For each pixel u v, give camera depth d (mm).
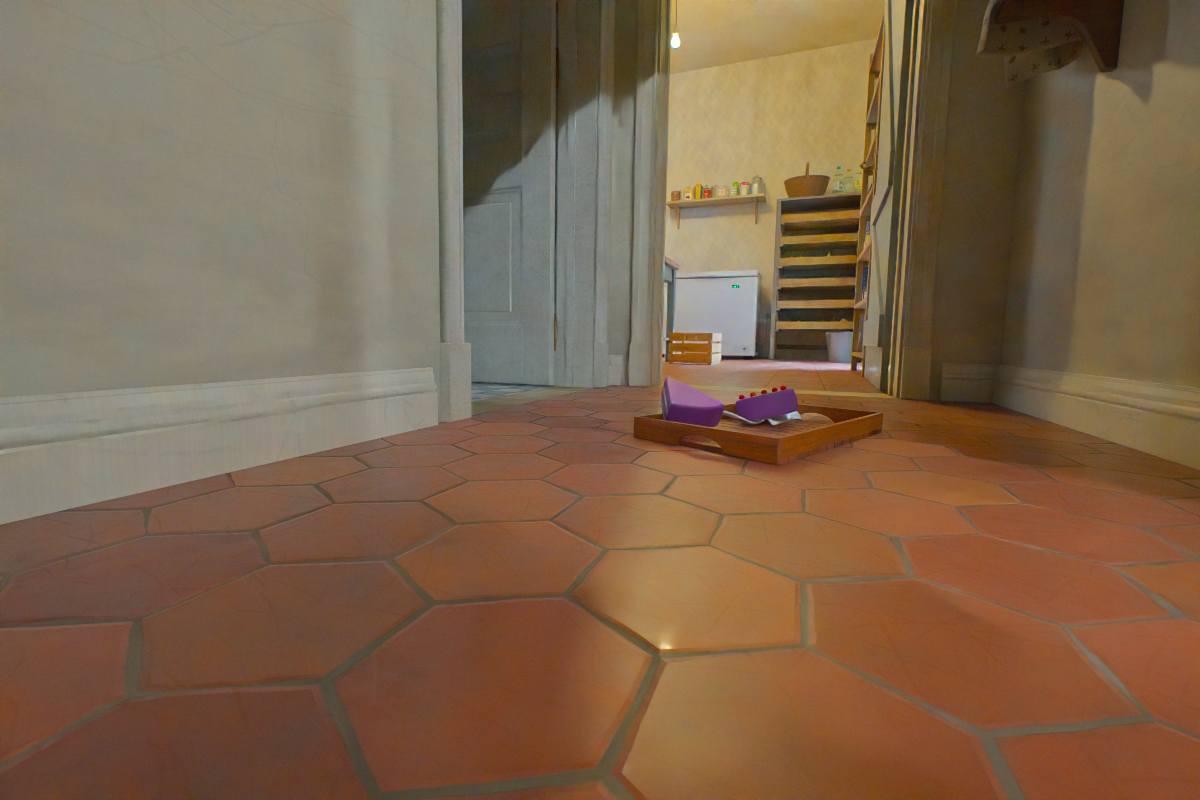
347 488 646
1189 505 623
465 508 577
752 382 2371
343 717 259
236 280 729
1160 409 894
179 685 281
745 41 5143
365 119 925
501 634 333
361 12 905
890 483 703
